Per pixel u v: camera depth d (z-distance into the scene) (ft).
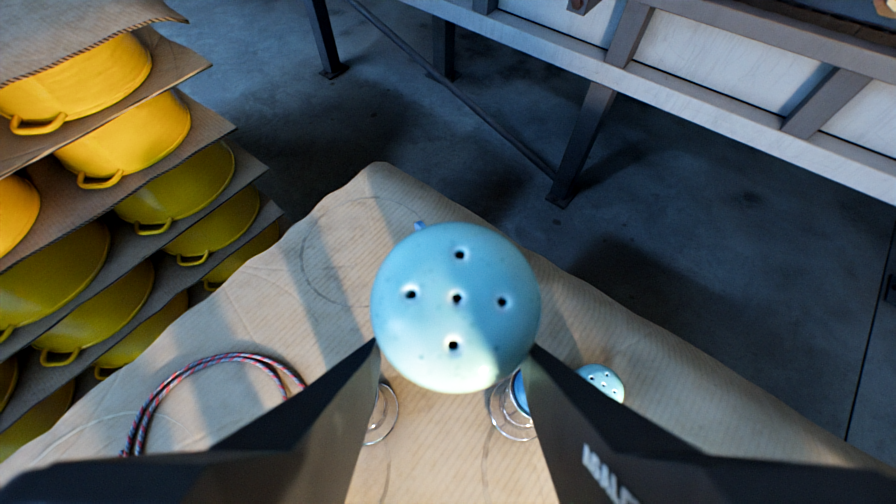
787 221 4.706
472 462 1.162
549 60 3.697
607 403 0.268
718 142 5.443
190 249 2.858
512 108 5.879
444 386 0.267
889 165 2.699
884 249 4.481
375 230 1.619
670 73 3.448
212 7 7.586
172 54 2.137
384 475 1.146
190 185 2.460
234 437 0.236
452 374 0.259
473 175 5.160
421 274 0.267
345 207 1.686
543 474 1.143
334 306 1.437
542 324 1.391
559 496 0.304
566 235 4.631
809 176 5.088
